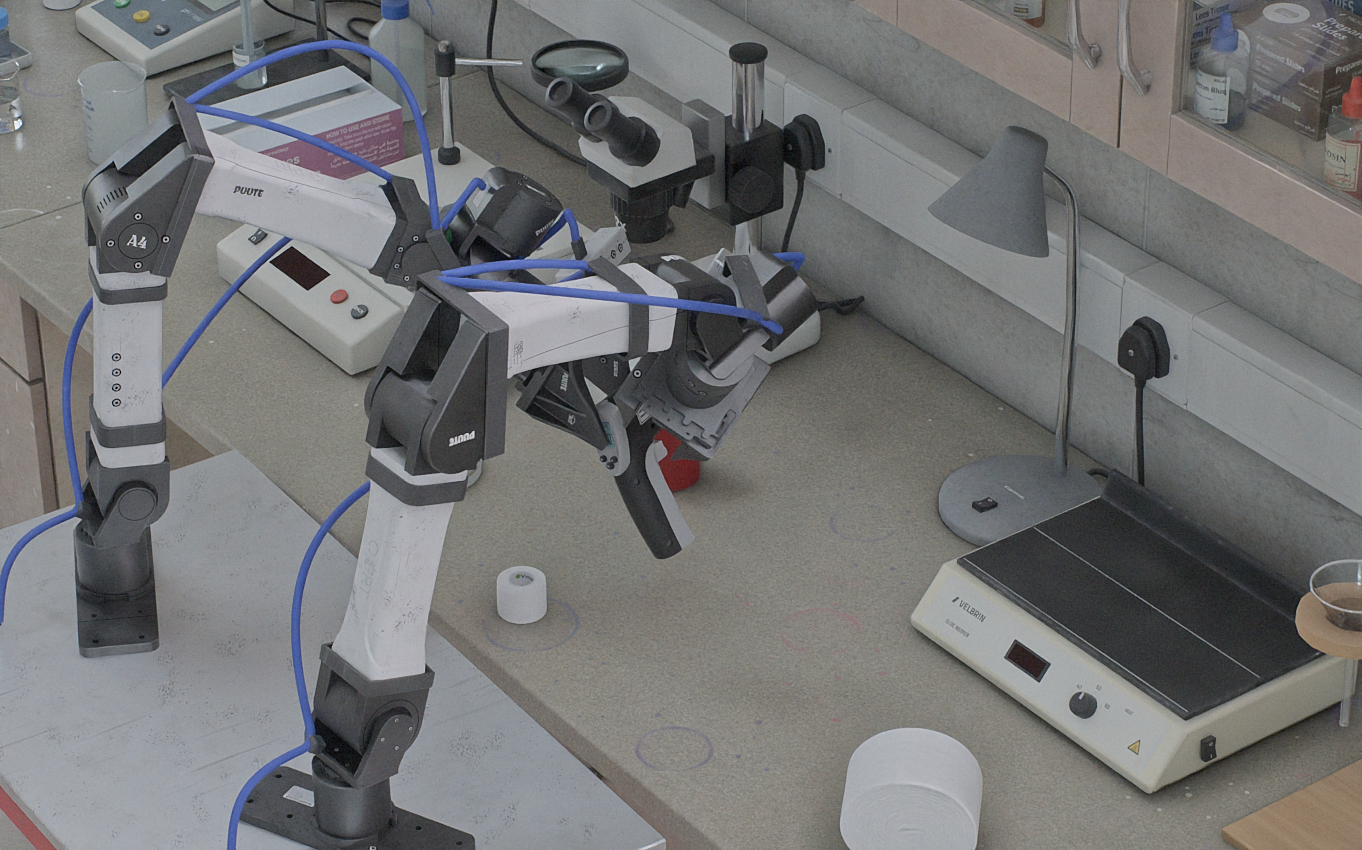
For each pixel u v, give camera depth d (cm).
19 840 482.2
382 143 433.3
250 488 374.2
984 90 379.3
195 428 393.0
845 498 378.4
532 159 436.9
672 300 310.1
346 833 325.8
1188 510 374.7
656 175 384.1
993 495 374.2
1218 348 355.3
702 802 338.6
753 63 389.2
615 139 379.0
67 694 346.6
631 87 431.1
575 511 377.1
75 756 338.9
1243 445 364.7
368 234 345.3
